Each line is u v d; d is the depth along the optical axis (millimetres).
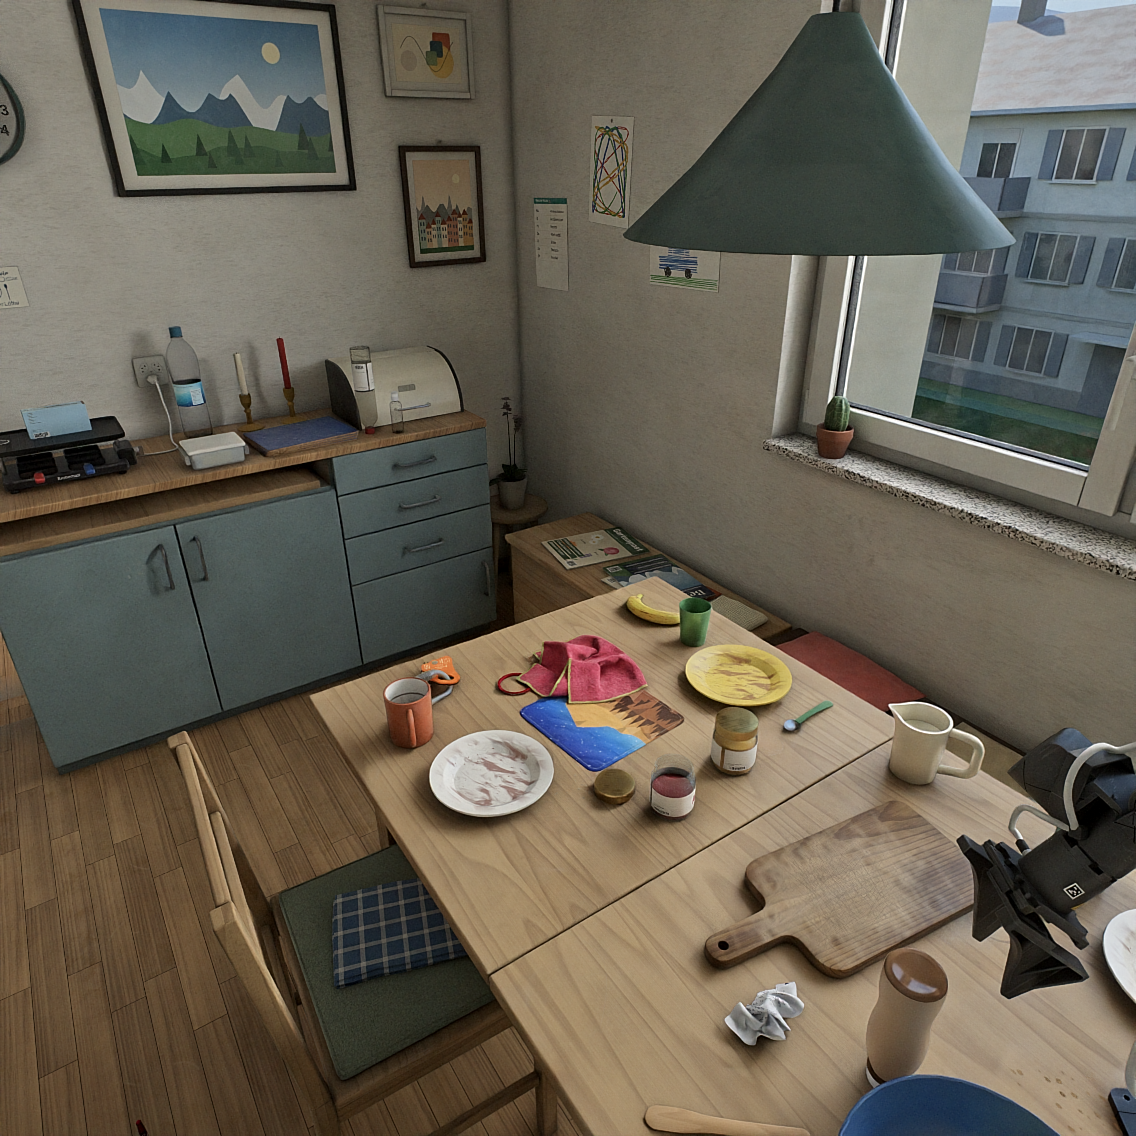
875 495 1962
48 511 2051
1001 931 1034
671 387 2485
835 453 2024
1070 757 703
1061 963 712
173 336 2371
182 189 2330
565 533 2839
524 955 1009
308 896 1424
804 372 2168
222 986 1781
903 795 1254
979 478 1832
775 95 719
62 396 2372
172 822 2223
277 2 2287
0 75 2006
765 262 2052
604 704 1466
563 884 1106
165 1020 1711
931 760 1248
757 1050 899
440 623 2900
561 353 2944
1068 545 1579
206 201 2389
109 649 2274
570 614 1758
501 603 3302
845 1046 902
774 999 922
